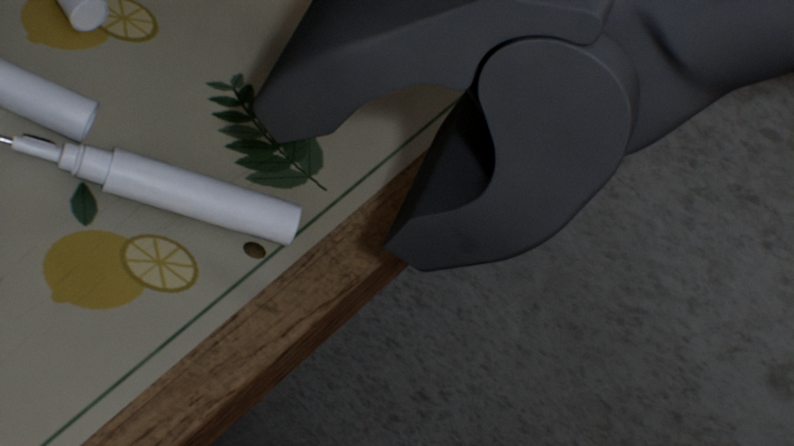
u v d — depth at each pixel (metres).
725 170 0.917
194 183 0.657
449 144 0.601
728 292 0.945
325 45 0.546
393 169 0.728
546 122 0.529
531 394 1.031
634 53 0.517
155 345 0.617
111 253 0.640
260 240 0.672
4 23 0.706
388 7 0.539
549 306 1.001
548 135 0.532
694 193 0.931
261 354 0.633
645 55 0.516
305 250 0.677
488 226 0.566
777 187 0.908
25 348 0.596
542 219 0.554
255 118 0.720
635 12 0.508
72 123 0.664
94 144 0.676
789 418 0.958
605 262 0.973
